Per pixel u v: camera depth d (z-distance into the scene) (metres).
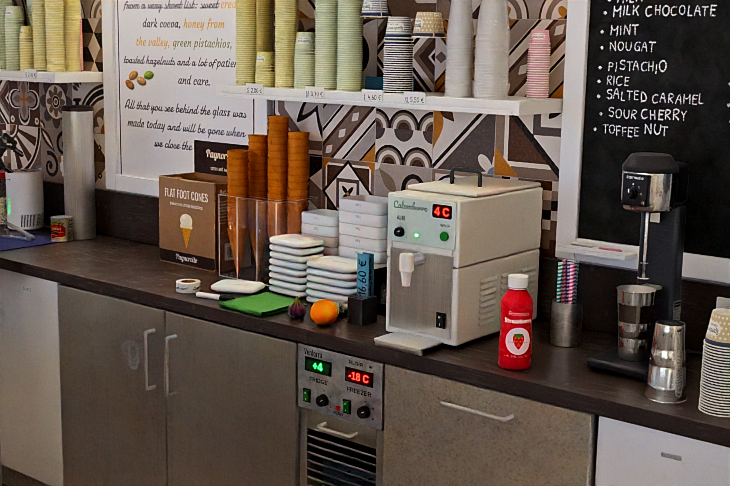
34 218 4.493
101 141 4.384
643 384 2.606
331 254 3.488
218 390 3.310
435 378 2.788
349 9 3.239
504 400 2.664
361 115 3.535
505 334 2.694
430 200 2.836
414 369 2.823
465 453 2.758
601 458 2.541
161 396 3.483
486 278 2.921
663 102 2.881
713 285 2.849
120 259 3.956
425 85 3.363
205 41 3.927
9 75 4.310
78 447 3.801
